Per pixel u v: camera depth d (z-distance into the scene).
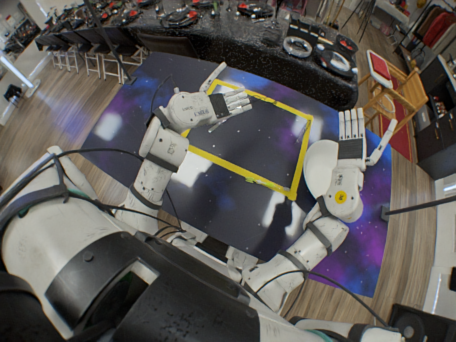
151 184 0.347
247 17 1.025
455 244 0.797
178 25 0.977
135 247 0.095
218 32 0.947
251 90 0.754
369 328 0.094
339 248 0.530
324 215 0.342
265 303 0.297
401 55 2.162
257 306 0.116
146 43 0.989
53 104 1.851
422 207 0.358
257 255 0.539
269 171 0.629
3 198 0.088
